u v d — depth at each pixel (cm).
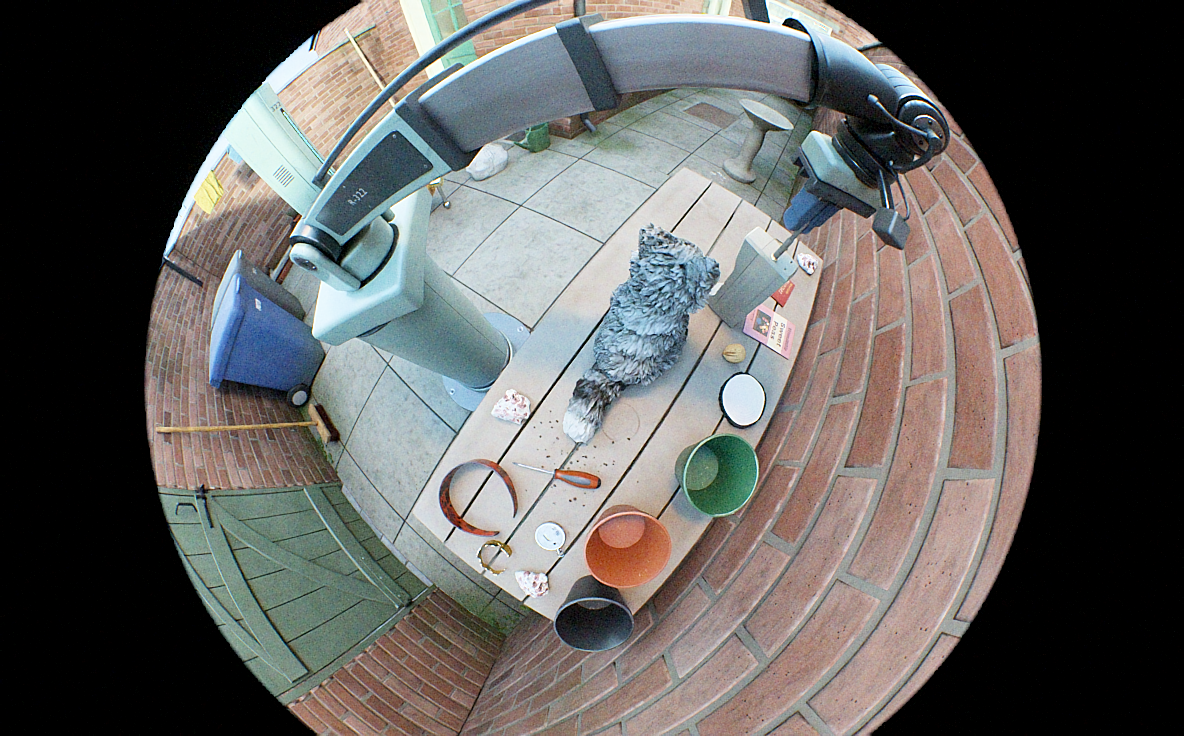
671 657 24.1
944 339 11.9
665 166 148.9
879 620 6.6
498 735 22.8
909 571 7.0
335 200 17.9
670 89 178.3
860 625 7.9
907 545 8.9
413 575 99.5
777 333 47.3
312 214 19.0
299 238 20.8
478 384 106.4
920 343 16.2
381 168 15.5
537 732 21.0
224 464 35.3
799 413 38.9
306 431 114.5
